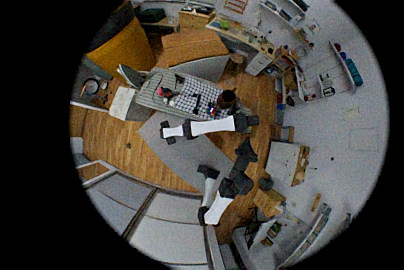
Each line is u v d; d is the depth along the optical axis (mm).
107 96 810
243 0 660
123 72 295
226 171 699
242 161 307
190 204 965
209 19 921
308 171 1074
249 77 1926
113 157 785
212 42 847
